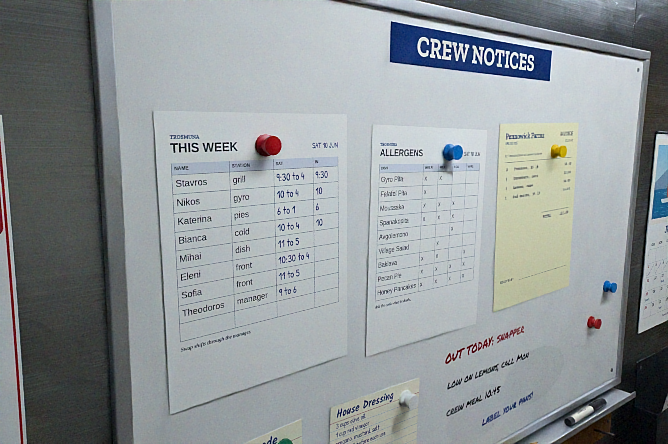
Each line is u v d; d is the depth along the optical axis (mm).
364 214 645
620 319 1110
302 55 565
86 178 457
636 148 1058
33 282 442
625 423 1205
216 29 504
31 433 456
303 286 600
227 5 508
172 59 482
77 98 446
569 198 930
